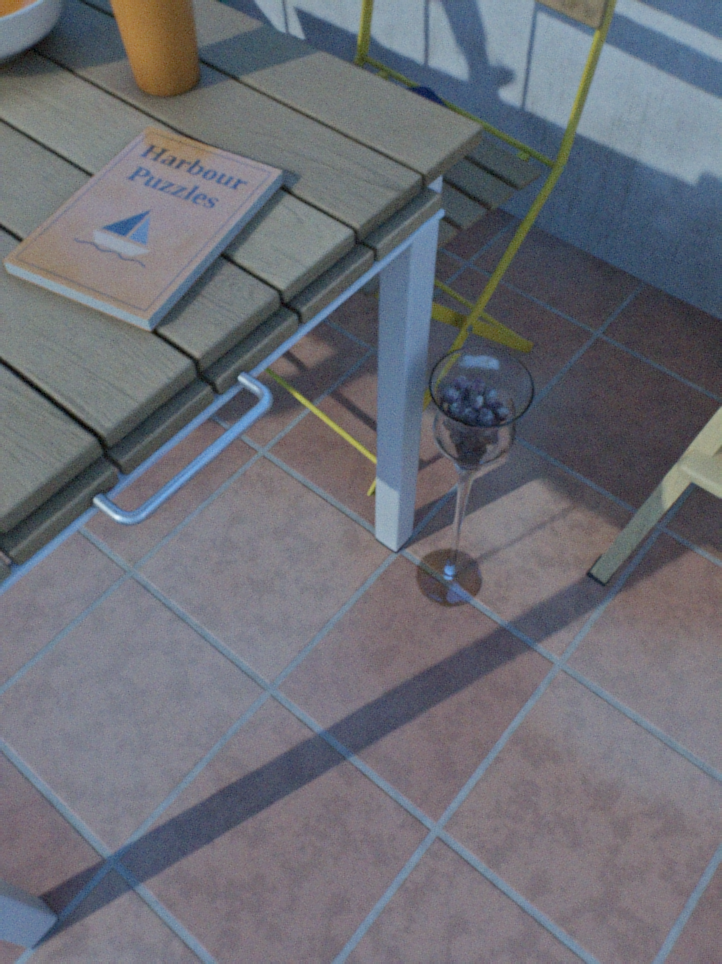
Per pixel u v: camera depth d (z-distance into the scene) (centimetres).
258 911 108.1
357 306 166.0
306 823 113.9
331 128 76.3
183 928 107.2
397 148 73.9
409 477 120.5
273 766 118.0
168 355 61.1
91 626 129.7
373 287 104.4
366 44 132.6
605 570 130.5
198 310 63.5
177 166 70.9
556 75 151.8
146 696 123.6
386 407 107.4
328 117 76.4
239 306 63.7
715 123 138.6
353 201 70.1
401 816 114.2
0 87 79.5
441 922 107.2
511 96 161.0
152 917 107.9
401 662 126.1
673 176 149.8
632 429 149.0
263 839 112.8
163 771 117.8
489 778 116.8
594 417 150.6
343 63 81.1
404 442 111.3
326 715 121.8
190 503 141.6
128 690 124.2
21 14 74.7
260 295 64.3
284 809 114.9
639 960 104.7
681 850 111.5
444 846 112.1
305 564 135.2
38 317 63.3
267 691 123.9
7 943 106.4
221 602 131.7
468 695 123.2
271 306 64.7
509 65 156.8
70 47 83.1
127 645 128.0
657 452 146.3
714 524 138.4
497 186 114.5
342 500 141.7
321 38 183.0
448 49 163.4
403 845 112.2
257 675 125.2
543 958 104.9
